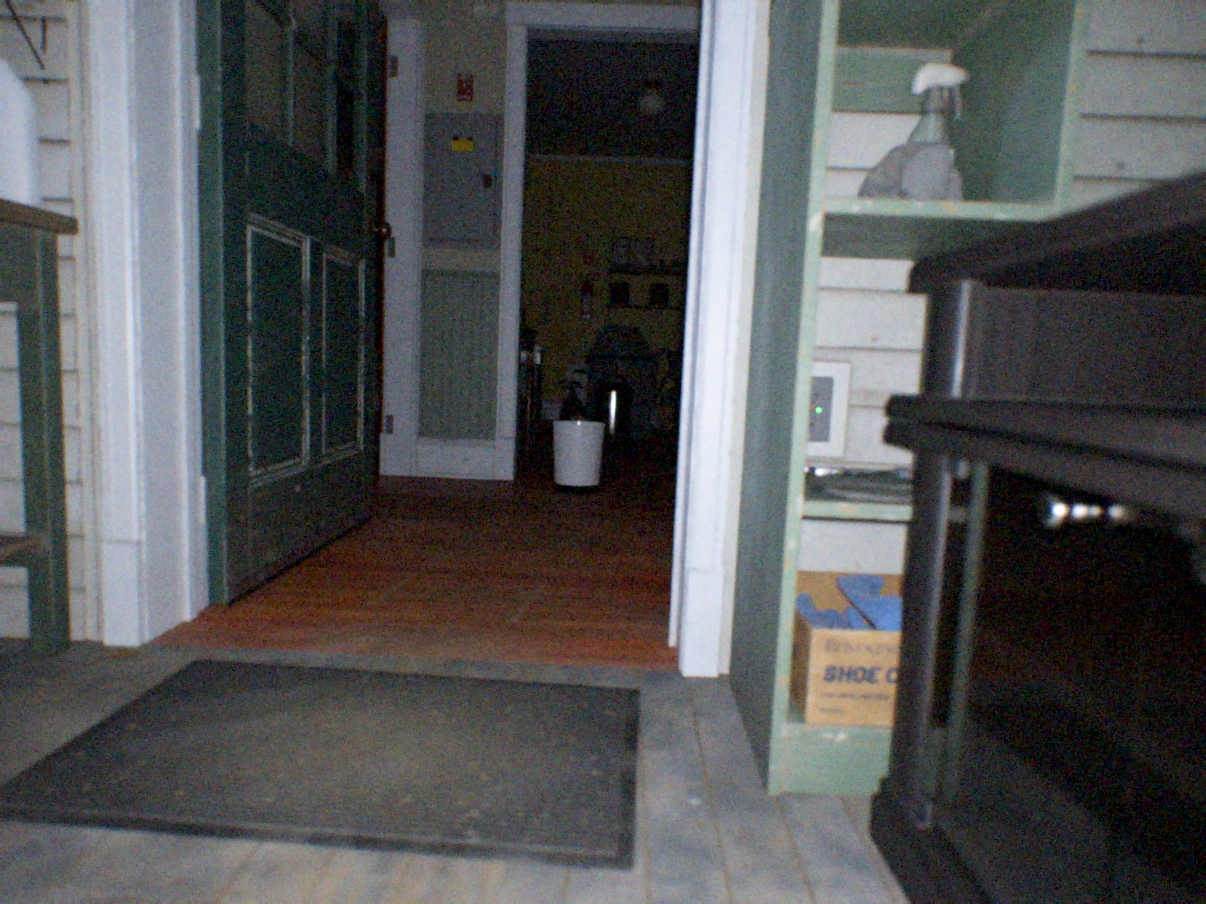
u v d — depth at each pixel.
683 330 7.510
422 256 3.612
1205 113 1.318
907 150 1.075
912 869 0.833
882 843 0.917
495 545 2.388
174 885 0.824
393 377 3.633
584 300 7.396
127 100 1.367
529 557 2.259
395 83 3.487
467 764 1.083
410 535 2.472
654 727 1.231
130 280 1.401
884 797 0.933
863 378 1.387
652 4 3.461
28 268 1.307
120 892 0.810
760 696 1.123
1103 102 1.322
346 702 1.259
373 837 0.914
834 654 1.032
